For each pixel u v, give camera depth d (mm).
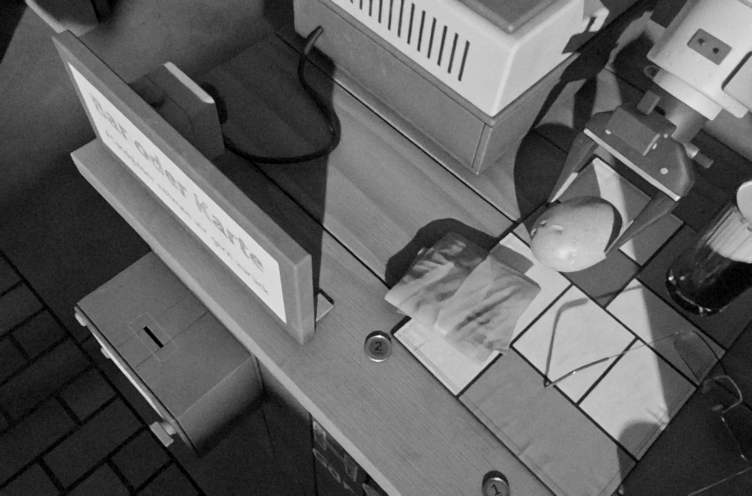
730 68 530
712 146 784
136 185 696
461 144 711
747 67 519
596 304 657
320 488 1101
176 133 546
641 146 535
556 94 749
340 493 977
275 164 724
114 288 818
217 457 1424
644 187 743
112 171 704
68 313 1573
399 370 609
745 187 572
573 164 639
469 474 564
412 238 686
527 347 627
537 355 624
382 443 573
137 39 2070
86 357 1524
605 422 594
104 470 1396
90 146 719
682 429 598
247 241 532
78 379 1493
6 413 1445
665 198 594
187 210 613
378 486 745
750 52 523
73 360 1516
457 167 740
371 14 695
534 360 621
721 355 637
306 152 736
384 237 684
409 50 686
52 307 1579
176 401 750
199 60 2041
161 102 591
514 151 758
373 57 732
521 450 575
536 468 568
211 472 1407
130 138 605
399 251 676
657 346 638
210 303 646
